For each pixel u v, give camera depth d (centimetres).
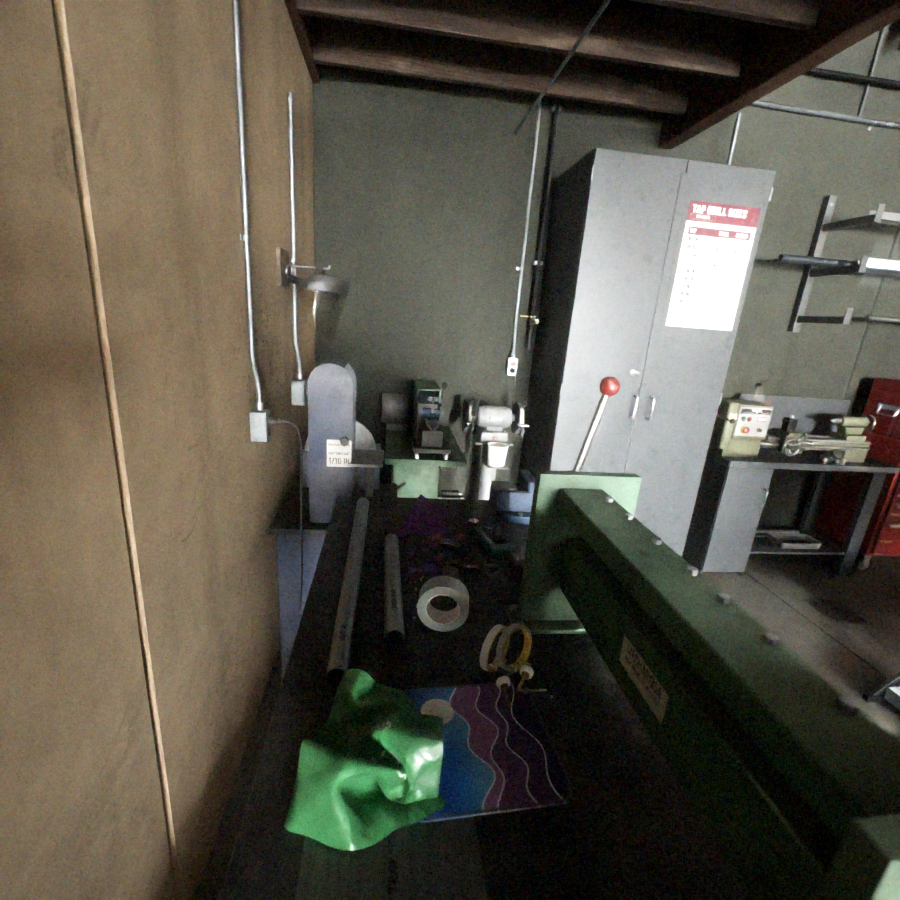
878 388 323.3
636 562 64.2
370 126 258.1
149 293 90.2
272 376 187.6
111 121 76.3
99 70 72.8
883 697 213.9
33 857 64.8
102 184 74.6
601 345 249.0
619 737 74.3
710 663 47.9
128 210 82.1
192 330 110.4
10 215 57.0
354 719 71.6
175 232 100.0
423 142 263.2
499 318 296.4
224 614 140.4
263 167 164.1
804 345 324.6
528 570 96.2
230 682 148.5
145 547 92.3
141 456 89.5
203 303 116.3
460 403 309.9
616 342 249.4
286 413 216.0
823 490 348.1
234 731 154.6
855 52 273.8
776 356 324.7
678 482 278.7
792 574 326.2
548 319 277.8
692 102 245.4
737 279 246.4
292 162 200.4
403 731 63.7
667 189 229.5
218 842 139.4
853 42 166.8
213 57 116.9
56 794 69.0
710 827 51.4
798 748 37.6
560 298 259.3
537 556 95.5
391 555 116.3
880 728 39.4
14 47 56.6
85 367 72.1
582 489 91.1
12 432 58.5
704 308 249.1
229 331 135.7
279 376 199.5
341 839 55.5
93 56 71.2
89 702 76.1
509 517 149.7
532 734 73.2
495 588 112.7
